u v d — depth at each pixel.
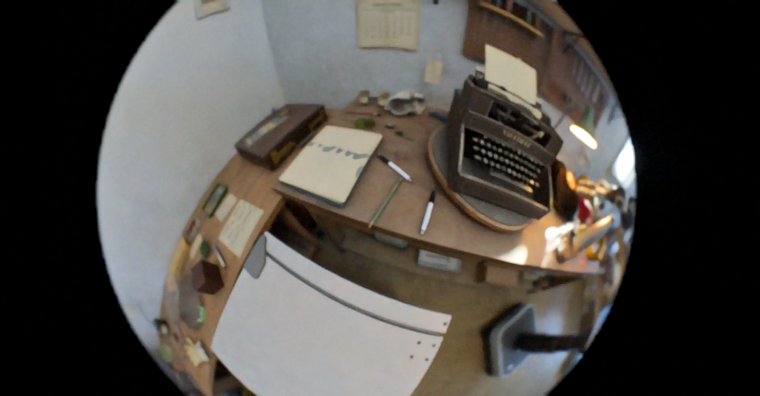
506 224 0.279
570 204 0.233
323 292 0.280
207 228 0.439
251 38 0.419
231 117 0.600
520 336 0.375
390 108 0.624
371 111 0.643
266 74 0.681
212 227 0.443
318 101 0.891
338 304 0.253
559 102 0.233
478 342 0.607
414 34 0.408
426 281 0.976
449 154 0.386
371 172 0.432
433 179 0.411
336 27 0.459
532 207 0.243
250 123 0.747
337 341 0.207
